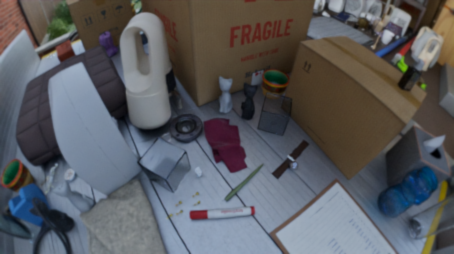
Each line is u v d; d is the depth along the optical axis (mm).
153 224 332
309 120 493
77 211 350
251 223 364
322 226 350
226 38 457
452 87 651
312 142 505
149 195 397
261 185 423
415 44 1017
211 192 410
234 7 404
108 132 292
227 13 407
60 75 255
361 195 397
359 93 327
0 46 1400
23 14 2108
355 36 1063
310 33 971
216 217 360
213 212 361
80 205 327
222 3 382
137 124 466
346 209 371
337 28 1144
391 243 306
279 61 640
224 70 531
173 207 383
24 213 255
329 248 317
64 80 247
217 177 433
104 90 467
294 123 549
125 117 550
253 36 498
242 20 442
